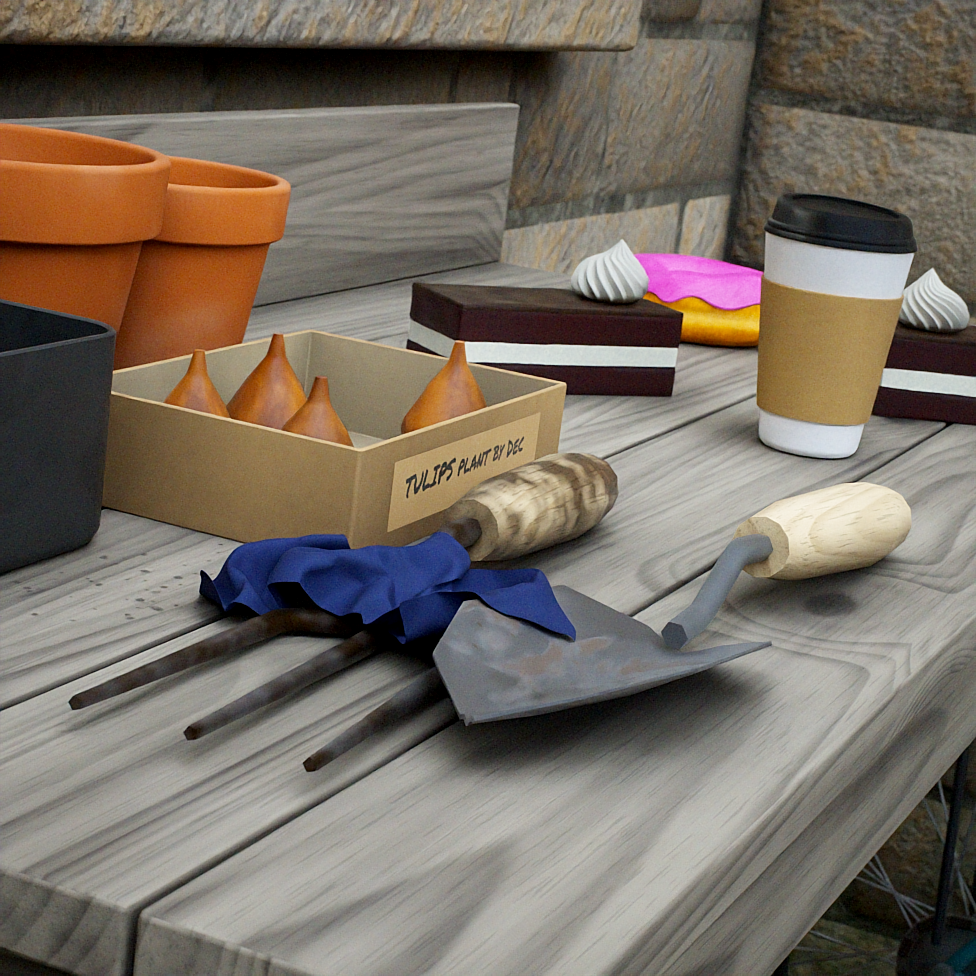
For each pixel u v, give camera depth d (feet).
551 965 1.541
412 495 2.510
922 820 7.068
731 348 4.069
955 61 6.649
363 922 1.570
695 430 3.331
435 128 4.357
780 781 1.943
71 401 2.264
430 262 4.461
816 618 2.444
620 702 2.093
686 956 1.912
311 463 2.401
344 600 2.169
